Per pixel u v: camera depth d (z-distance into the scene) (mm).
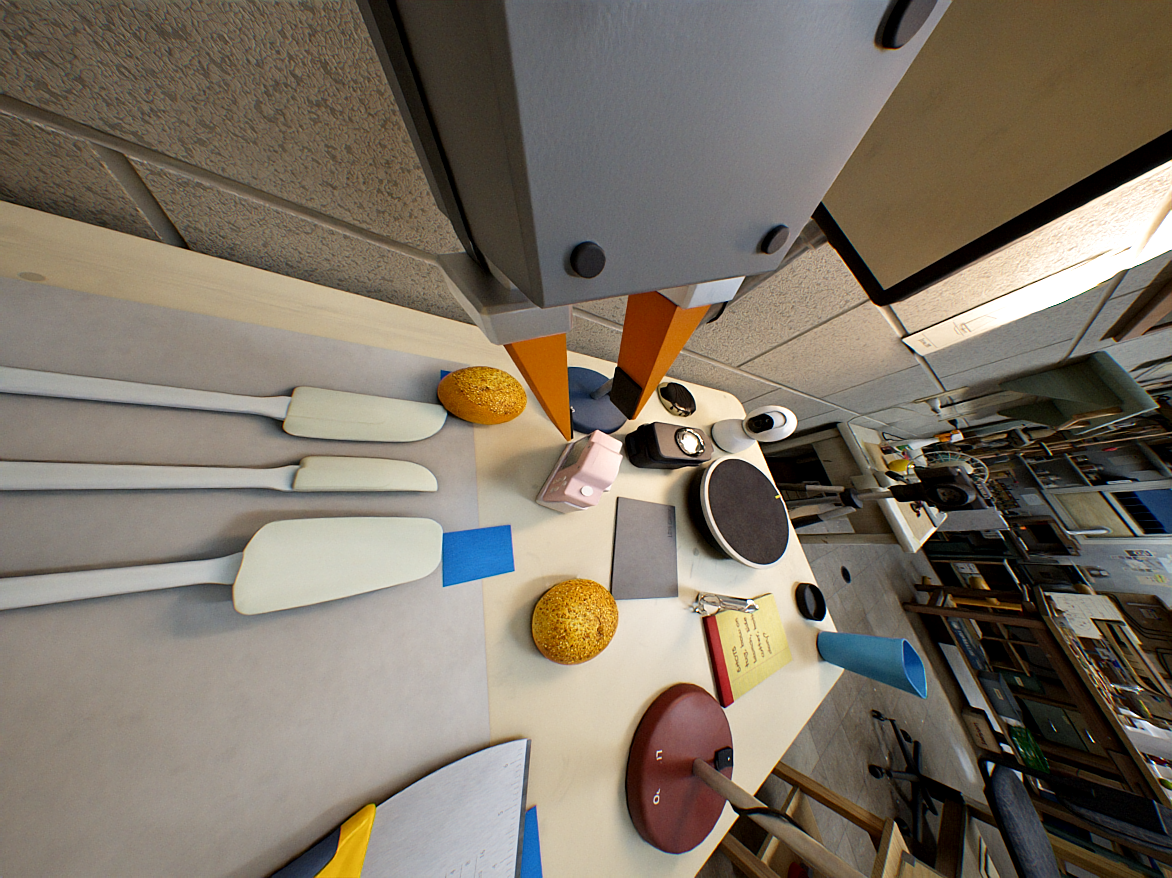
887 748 1622
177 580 137
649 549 315
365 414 208
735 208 52
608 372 401
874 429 1343
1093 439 3216
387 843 142
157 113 145
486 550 225
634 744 227
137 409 157
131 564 138
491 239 53
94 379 148
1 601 114
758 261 67
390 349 247
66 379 144
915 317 428
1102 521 3182
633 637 267
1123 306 478
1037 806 2029
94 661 124
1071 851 1288
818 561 2039
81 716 118
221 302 196
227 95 143
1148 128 76
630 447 345
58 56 126
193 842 120
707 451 372
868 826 872
